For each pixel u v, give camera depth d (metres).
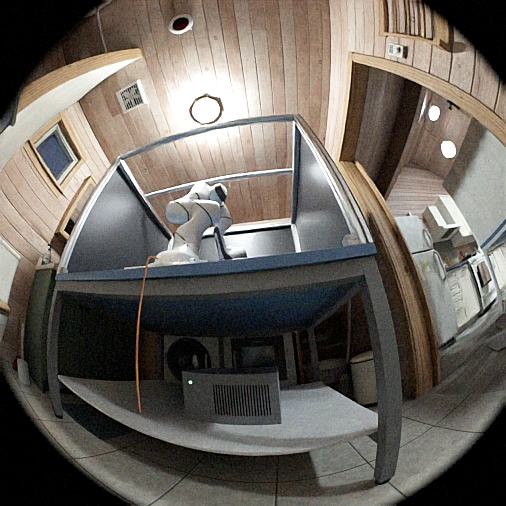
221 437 0.319
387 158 2.488
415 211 2.816
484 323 0.777
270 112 1.513
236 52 0.947
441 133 2.518
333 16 0.530
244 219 2.865
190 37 0.728
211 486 0.174
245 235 1.876
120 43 0.493
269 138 1.772
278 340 1.426
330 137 1.630
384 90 1.307
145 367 1.292
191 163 1.928
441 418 0.205
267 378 0.521
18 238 0.427
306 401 0.648
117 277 0.458
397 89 1.374
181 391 0.862
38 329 0.376
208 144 1.757
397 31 0.219
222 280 0.445
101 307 0.754
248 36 0.813
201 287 0.439
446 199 2.506
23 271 0.466
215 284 0.441
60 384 0.255
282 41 0.867
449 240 2.380
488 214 0.760
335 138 1.520
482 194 0.795
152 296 0.441
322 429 0.327
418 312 0.781
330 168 0.628
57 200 0.878
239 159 1.972
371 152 2.153
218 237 1.088
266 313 0.867
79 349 0.643
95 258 0.817
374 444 0.304
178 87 1.147
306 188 1.168
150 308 0.745
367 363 0.870
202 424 0.403
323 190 0.835
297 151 1.171
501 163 0.412
